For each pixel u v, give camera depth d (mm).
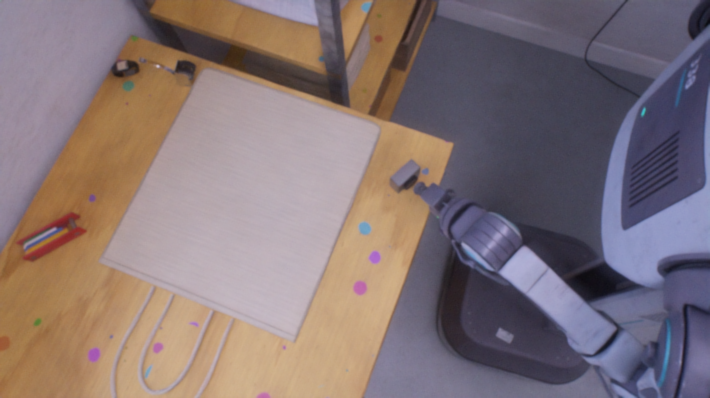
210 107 1001
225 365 864
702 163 471
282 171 958
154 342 880
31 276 924
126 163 980
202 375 861
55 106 968
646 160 584
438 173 947
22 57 865
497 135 1932
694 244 486
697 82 515
